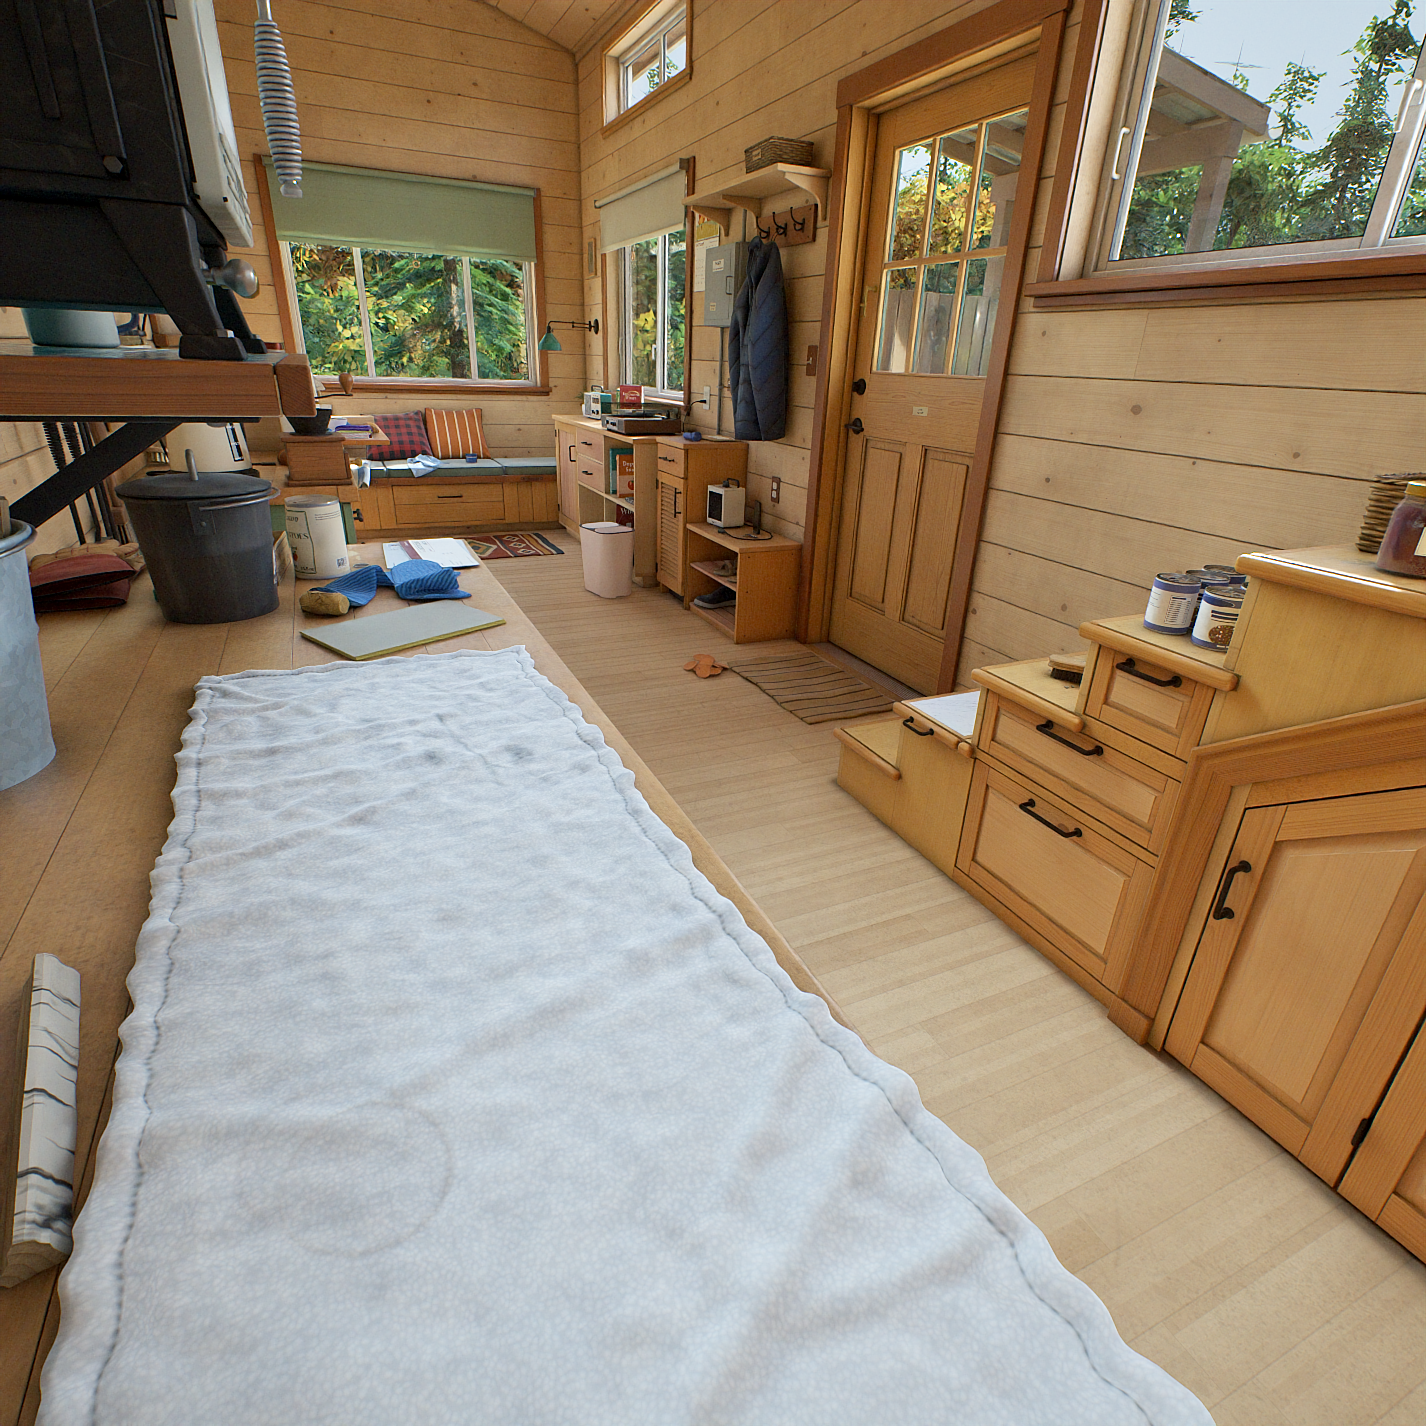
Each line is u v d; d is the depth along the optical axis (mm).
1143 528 2079
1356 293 1589
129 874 518
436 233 5336
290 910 482
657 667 3358
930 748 2048
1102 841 1602
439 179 5207
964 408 2738
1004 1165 1315
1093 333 2131
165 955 440
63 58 502
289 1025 402
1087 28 2005
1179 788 1411
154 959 435
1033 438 2360
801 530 3604
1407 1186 1194
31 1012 385
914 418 2974
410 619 1003
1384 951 1177
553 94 5347
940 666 3038
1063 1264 1173
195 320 563
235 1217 313
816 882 2011
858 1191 331
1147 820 1503
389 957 449
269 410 563
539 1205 323
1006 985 1700
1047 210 2206
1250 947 1360
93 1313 276
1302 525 1737
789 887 1988
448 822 579
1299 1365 1064
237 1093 364
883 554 3268
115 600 1020
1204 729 1372
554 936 471
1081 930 1686
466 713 753
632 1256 305
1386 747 1120
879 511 3252
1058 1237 1209
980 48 2327
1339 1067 1260
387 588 1150
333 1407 258
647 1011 420
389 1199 322
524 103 5298
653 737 2741
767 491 3834
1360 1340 1094
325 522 1153
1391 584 1099
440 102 5109
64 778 627
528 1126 355
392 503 5311
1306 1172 1324
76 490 736
